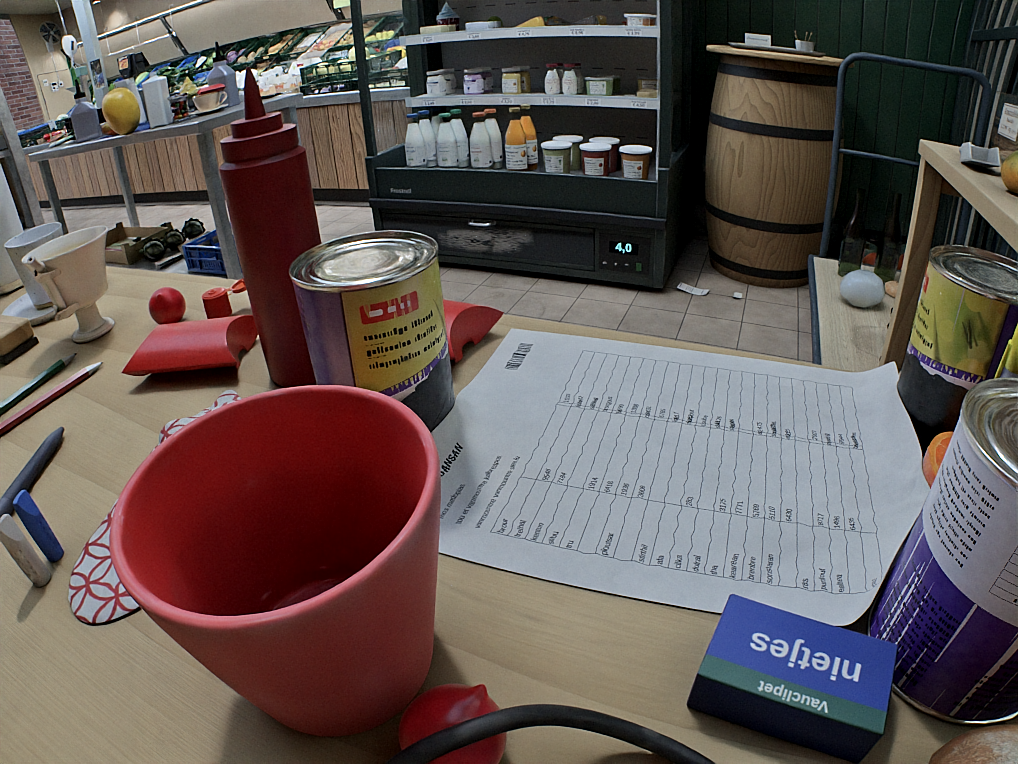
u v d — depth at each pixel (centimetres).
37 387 42.8
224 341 41.4
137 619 24.0
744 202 211.8
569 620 24.1
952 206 222.9
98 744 18.5
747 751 18.3
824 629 19.6
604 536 27.8
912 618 18.1
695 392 37.4
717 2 223.1
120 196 454.5
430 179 237.3
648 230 213.2
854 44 207.9
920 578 17.8
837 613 22.5
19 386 43.2
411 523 16.0
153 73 178.8
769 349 187.5
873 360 138.4
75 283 45.8
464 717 17.1
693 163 255.9
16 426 37.9
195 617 13.3
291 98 209.5
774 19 217.1
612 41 239.7
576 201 218.5
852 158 234.1
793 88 184.2
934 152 87.5
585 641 23.2
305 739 19.6
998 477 14.1
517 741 19.6
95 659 21.8
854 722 16.3
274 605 23.9
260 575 23.4
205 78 672.5
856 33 205.1
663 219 207.4
